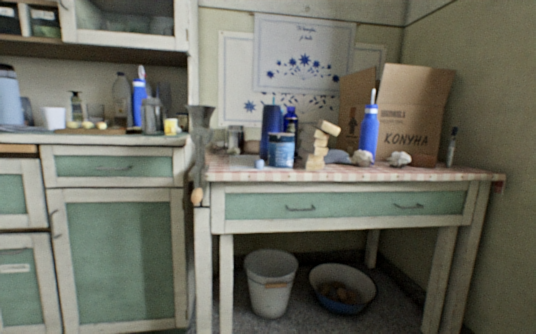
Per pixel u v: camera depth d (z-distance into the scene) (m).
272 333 1.107
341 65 1.420
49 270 0.896
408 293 1.386
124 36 0.951
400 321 1.201
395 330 1.147
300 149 0.930
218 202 0.784
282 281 1.123
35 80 1.203
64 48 1.006
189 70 1.082
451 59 1.136
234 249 1.556
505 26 0.919
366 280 1.357
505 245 0.914
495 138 0.949
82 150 0.834
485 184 0.918
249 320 1.176
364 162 0.896
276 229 0.831
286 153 0.804
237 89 1.369
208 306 0.850
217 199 0.782
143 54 1.054
